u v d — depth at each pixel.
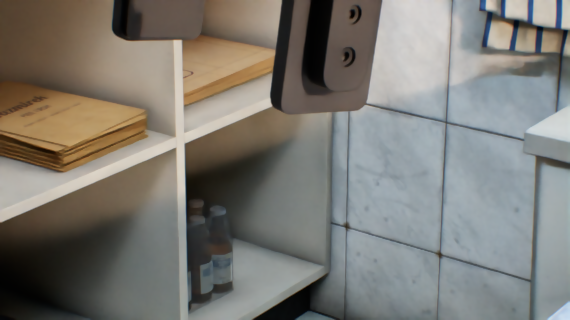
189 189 2.955
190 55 2.648
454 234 2.609
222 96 2.516
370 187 2.694
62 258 2.578
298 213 2.795
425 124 2.576
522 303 2.565
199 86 2.472
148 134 2.328
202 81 2.499
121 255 2.481
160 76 2.298
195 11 0.472
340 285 2.811
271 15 2.689
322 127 2.695
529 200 2.492
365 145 2.672
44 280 2.627
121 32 0.460
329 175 2.733
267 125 2.776
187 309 2.448
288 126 2.744
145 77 2.319
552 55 2.382
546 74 2.399
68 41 2.402
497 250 2.563
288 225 2.820
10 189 2.102
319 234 2.778
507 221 2.532
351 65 0.395
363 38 0.394
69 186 2.132
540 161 1.914
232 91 2.543
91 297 2.562
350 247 2.767
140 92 2.336
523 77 2.427
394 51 2.569
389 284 2.736
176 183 2.349
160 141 2.297
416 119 2.584
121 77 2.352
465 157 2.545
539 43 2.332
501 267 2.569
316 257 2.800
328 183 2.737
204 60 2.618
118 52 2.339
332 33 0.387
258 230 2.872
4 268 2.687
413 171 2.623
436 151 2.579
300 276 2.749
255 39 2.730
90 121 2.262
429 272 2.669
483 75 2.473
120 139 2.263
